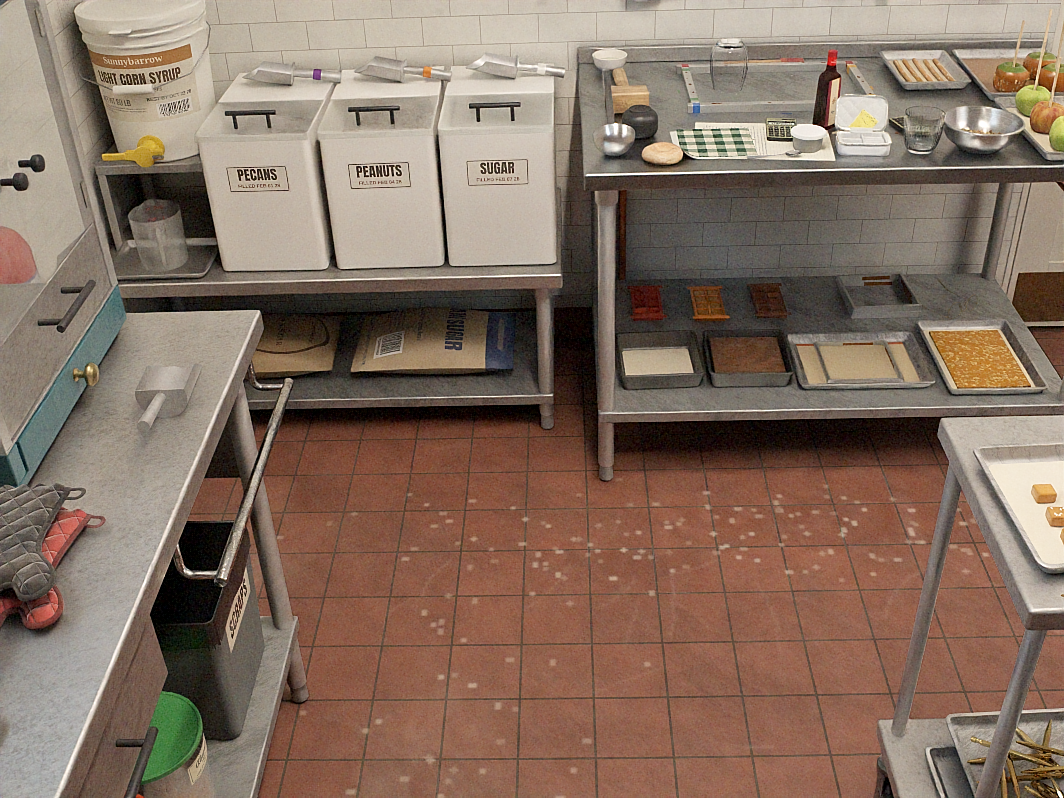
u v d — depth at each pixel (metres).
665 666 2.433
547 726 2.312
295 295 3.469
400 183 2.754
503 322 3.273
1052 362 3.342
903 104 2.719
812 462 2.991
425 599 2.623
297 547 2.784
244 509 1.635
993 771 1.541
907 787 1.924
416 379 3.159
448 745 2.280
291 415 3.248
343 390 3.126
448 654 2.482
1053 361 3.346
